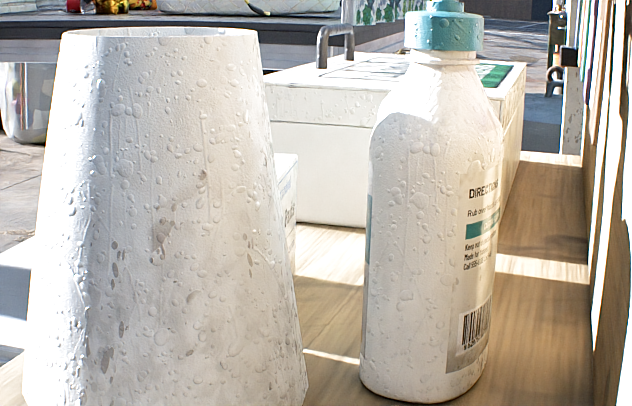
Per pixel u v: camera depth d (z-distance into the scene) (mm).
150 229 330
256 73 357
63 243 340
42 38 1544
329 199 668
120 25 1506
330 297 520
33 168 4517
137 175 328
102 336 334
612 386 297
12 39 1570
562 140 1118
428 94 369
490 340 460
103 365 335
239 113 345
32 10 2143
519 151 921
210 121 336
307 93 655
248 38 352
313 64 812
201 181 335
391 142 365
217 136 338
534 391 399
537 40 19367
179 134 330
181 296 334
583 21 575
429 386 380
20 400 370
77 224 336
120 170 329
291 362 375
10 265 2211
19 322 1838
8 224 3454
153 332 333
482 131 369
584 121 948
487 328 408
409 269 371
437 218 363
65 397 343
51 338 347
